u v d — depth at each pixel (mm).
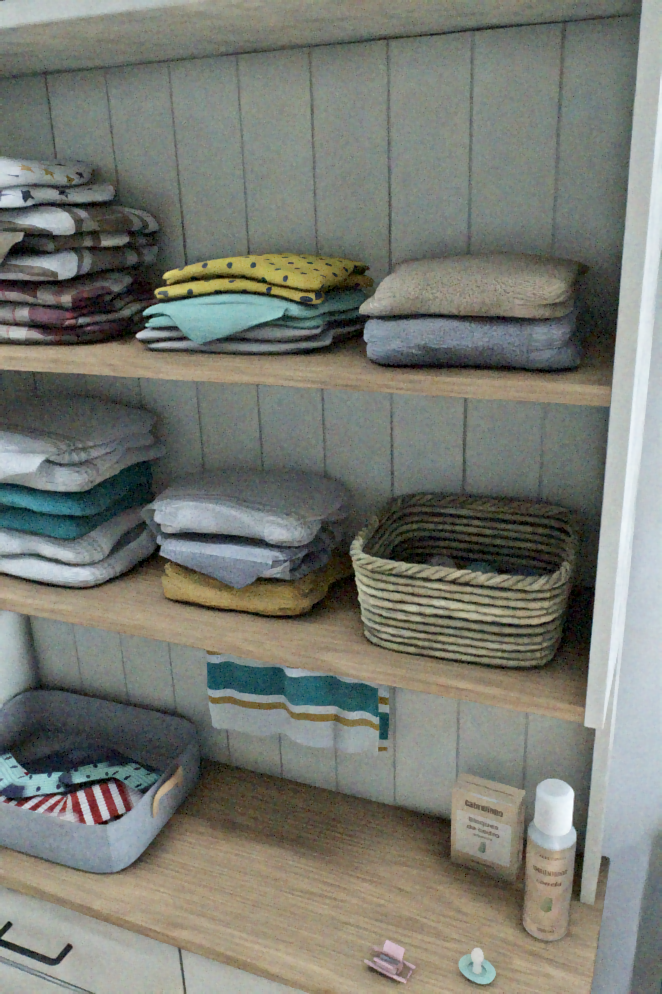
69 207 980
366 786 1328
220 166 1081
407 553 1093
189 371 878
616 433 729
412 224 1012
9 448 1077
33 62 1030
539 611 867
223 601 1038
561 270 826
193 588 1054
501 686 873
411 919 1116
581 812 1193
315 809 1320
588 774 1168
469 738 1224
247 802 1340
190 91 1063
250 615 1036
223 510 1009
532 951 1063
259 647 965
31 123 1166
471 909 1128
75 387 1288
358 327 981
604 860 1200
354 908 1137
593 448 1018
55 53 970
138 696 1456
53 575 1114
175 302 929
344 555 1131
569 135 916
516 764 1208
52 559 1141
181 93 1069
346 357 879
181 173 1105
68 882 1196
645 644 1098
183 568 1062
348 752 1222
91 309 1023
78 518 1103
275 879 1189
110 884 1190
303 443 1168
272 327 898
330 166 1027
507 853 1156
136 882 1192
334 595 1078
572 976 1027
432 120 965
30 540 1137
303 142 1030
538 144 931
